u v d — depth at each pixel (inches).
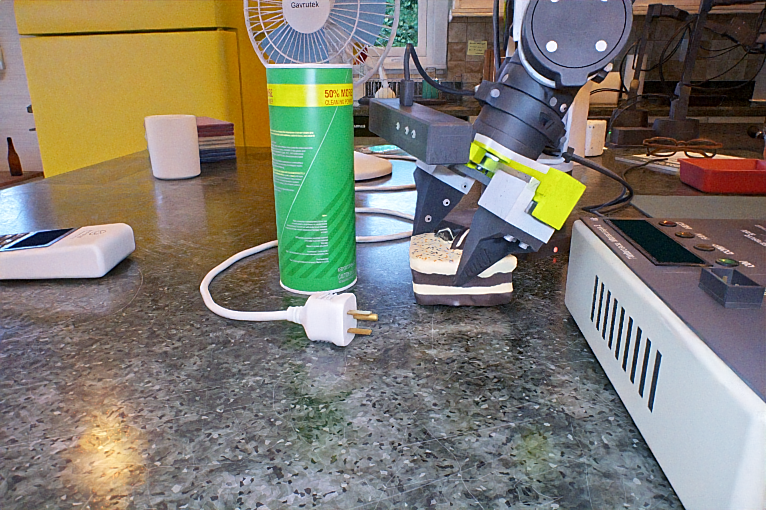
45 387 12.78
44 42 63.79
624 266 12.03
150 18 55.18
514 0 14.94
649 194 32.02
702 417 8.32
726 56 120.95
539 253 21.15
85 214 27.76
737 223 14.96
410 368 13.53
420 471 10.09
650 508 9.26
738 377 7.72
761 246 13.05
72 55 62.11
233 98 54.15
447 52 124.76
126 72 58.77
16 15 64.88
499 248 15.56
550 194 13.67
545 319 16.16
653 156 44.05
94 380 13.05
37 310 16.81
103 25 58.56
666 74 122.84
